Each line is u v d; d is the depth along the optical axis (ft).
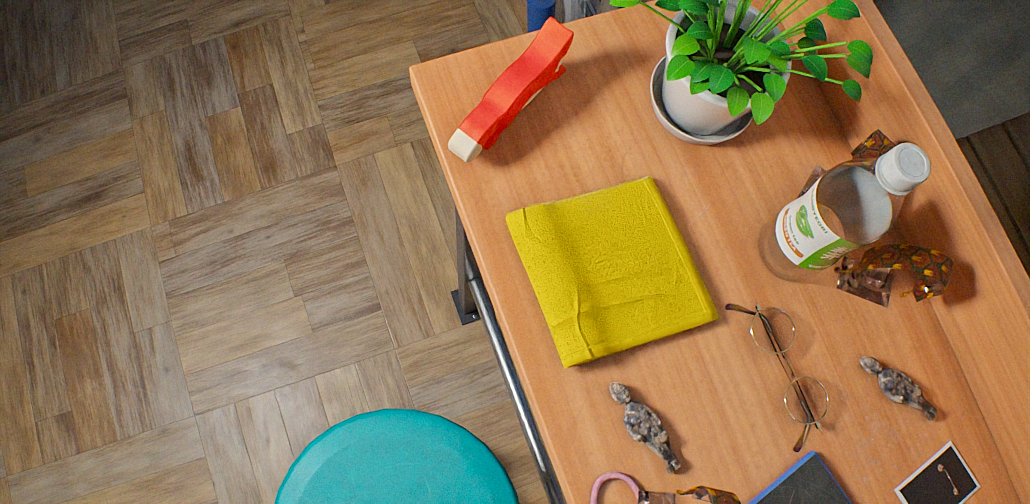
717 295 2.059
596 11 5.395
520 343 1.985
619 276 2.023
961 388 2.006
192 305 4.904
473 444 2.757
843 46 2.110
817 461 1.888
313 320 4.923
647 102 2.248
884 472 1.917
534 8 3.432
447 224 5.198
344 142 5.360
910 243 2.099
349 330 4.916
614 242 2.055
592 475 1.881
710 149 2.208
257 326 4.886
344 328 4.918
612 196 2.105
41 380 4.663
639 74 2.280
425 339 4.926
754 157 2.209
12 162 5.166
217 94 5.436
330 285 5.008
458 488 2.683
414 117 5.456
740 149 2.215
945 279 1.774
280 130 5.365
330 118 5.418
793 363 2.006
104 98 5.380
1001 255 1.761
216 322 4.877
